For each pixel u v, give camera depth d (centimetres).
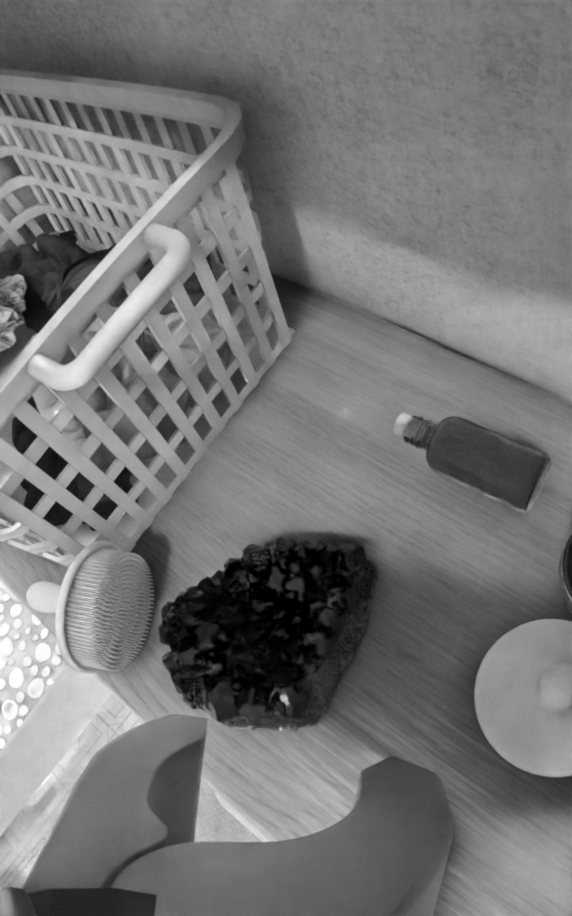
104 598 39.1
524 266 36.0
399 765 18.7
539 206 31.5
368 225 42.5
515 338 42.3
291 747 38.8
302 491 46.3
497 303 40.6
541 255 34.4
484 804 34.4
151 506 47.6
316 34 30.9
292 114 37.6
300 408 49.4
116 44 41.9
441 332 47.8
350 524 44.2
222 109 35.8
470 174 32.8
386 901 11.6
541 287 36.5
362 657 40.1
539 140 28.1
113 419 38.9
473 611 39.4
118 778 14.8
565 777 33.8
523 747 33.1
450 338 47.7
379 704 38.5
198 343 42.1
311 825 36.4
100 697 128.9
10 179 61.0
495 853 33.0
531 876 32.0
